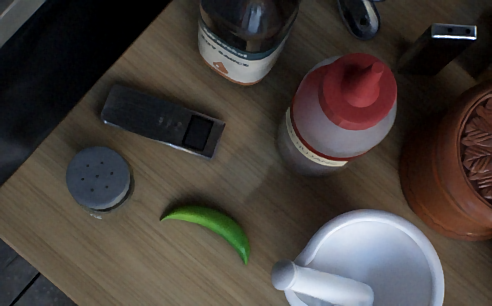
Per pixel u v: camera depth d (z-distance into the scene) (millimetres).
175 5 576
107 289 533
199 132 548
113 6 793
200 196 550
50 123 906
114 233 541
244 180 555
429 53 524
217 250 544
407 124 572
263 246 546
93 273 534
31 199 541
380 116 415
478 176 467
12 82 741
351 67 419
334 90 416
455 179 466
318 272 489
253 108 565
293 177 558
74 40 772
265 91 568
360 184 560
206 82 566
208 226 538
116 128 553
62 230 538
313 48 578
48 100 840
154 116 548
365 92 402
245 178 555
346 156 465
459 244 557
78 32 763
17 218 538
